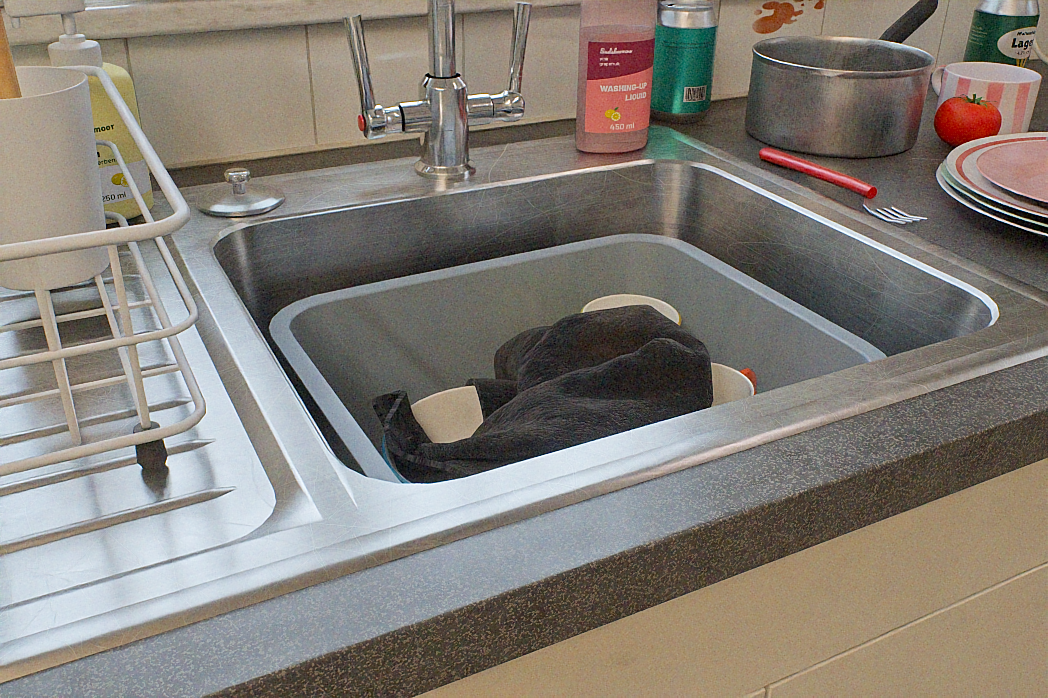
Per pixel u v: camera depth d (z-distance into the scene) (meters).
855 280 0.744
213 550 0.409
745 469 0.470
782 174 0.867
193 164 0.859
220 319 0.597
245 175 0.762
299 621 0.377
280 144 0.893
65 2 0.665
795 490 0.455
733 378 0.700
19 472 0.430
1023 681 0.759
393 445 0.648
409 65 0.917
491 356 0.821
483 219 0.835
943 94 0.994
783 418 0.503
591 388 0.657
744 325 0.774
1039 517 0.655
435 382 0.802
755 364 0.769
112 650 0.362
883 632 0.624
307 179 0.830
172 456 0.480
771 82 0.918
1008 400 0.530
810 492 0.457
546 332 0.723
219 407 0.520
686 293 0.832
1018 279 0.672
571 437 0.610
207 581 0.392
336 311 0.739
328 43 0.874
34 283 0.394
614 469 0.461
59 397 0.527
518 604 0.397
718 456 0.478
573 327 0.714
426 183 0.825
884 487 0.484
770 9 1.080
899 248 0.712
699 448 0.478
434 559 0.409
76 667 0.355
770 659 0.575
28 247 0.385
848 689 0.635
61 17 0.678
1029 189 0.750
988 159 0.805
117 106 0.573
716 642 0.542
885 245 0.717
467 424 0.742
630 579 0.423
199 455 0.481
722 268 0.795
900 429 0.503
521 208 0.848
